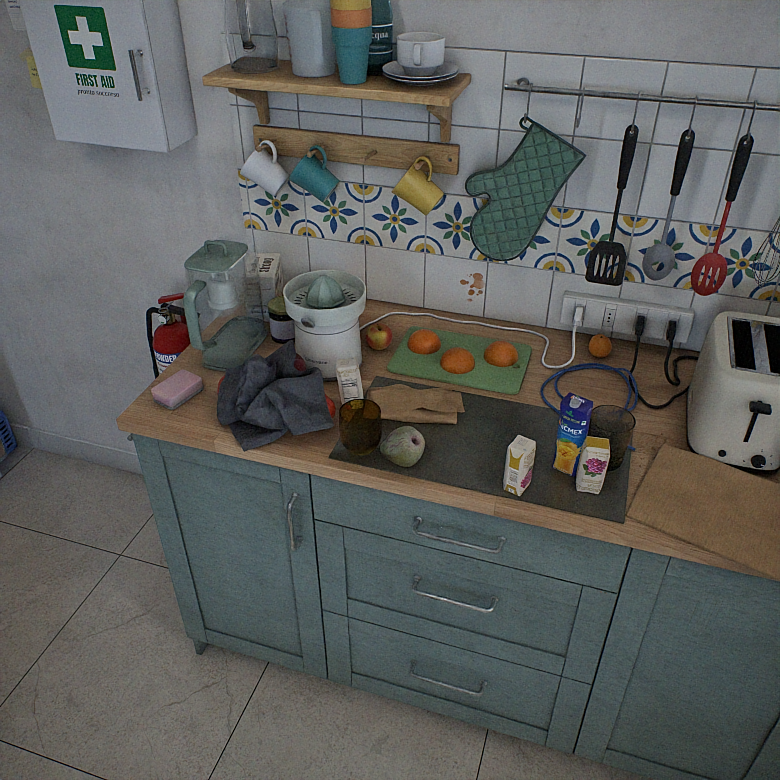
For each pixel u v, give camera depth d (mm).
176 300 2086
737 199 1452
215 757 1789
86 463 2642
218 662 1996
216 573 1735
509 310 1754
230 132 1731
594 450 1242
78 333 2294
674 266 1566
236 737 1828
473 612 1515
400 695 1773
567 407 1246
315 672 1837
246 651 1886
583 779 1740
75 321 2267
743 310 1575
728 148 1405
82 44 1570
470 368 1592
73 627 2089
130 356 2279
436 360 1629
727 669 1373
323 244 1814
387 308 1828
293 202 1771
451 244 1702
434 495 1320
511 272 1696
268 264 1761
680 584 1289
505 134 1523
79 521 2416
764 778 1513
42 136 1909
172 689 1933
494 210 1551
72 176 1952
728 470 1327
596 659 1467
